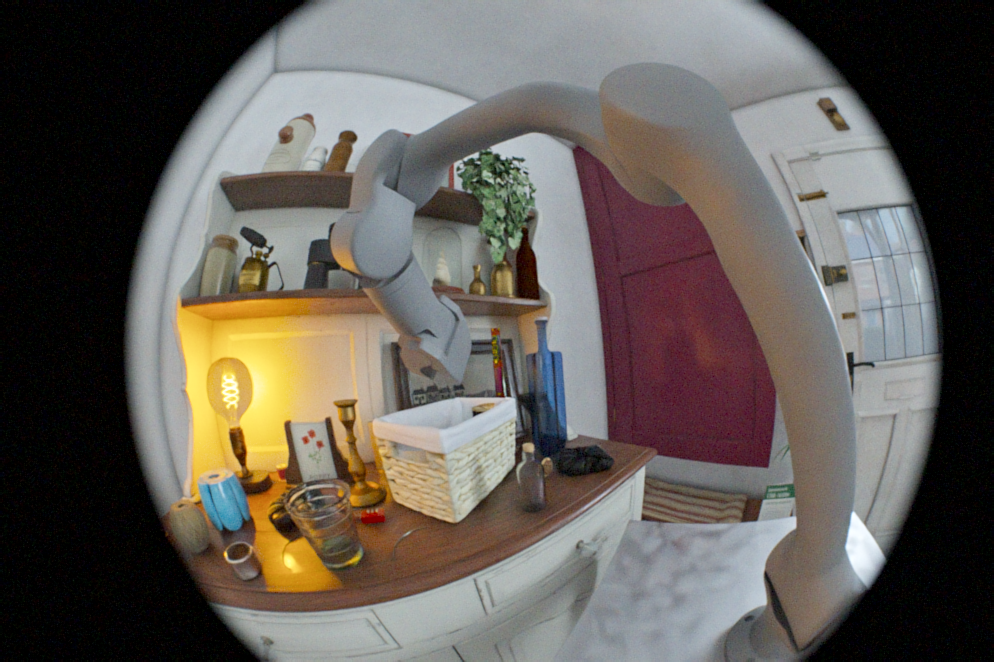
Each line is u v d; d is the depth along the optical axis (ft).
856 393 1.169
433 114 2.030
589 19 1.042
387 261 0.579
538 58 1.738
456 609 0.612
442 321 0.934
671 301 2.735
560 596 0.957
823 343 0.169
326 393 1.368
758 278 0.233
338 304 1.220
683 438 2.592
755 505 2.125
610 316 3.471
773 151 1.655
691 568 0.646
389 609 0.454
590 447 1.542
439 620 0.552
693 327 2.525
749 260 0.235
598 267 3.580
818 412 0.178
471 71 1.854
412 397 1.709
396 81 1.626
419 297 0.766
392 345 1.654
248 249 0.901
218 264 0.570
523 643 0.768
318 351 1.352
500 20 1.077
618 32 1.177
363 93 1.392
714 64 1.174
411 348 0.877
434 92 2.002
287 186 0.889
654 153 0.260
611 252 3.365
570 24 1.154
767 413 1.760
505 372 2.254
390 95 1.624
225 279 0.653
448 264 2.082
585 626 0.500
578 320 3.299
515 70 1.934
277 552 0.365
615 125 0.261
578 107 0.351
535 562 0.879
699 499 2.757
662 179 0.302
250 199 0.744
